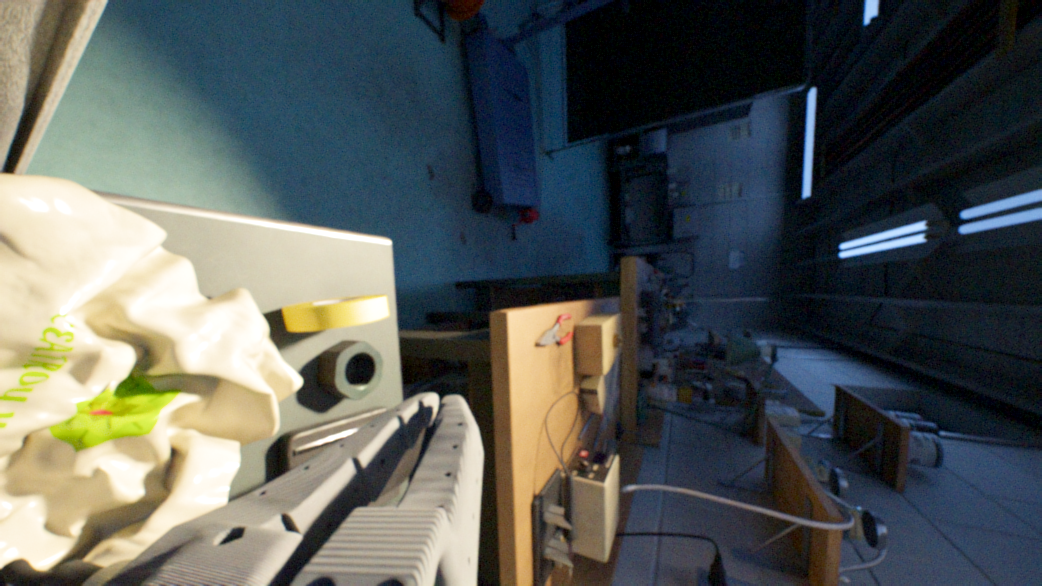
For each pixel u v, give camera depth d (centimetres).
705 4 217.9
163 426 20.2
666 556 76.3
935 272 226.1
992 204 146.4
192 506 19.5
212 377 22.4
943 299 200.6
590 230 415.0
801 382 206.4
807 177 373.1
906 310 254.9
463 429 9.4
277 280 28.6
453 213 170.1
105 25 67.7
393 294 40.0
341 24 113.6
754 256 467.2
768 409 136.3
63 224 17.1
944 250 218.6
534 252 262.2
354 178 119.1
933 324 227.0
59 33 14.1
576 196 359.7
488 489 59.5
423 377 115.5
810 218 434.5
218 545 5.2
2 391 15.6
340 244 33.8
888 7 249.4
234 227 25.8
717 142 473.9
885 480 102.7
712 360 264.8
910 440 103.4
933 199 229.2
